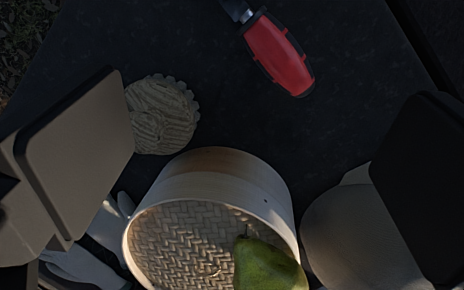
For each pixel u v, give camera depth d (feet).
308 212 1.120
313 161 1.026
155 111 0.871
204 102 0.979
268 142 1.018
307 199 1.124
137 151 0.844
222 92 0.947
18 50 2.793
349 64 0.829
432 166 0.184
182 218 0.852
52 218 0.169
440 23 0.747
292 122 0.960
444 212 0.170
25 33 2.696
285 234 0.803
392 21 0.755
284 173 1.077
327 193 1.067
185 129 0.909
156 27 0.872
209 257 0.907
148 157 1.157
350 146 0.968
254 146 1.037
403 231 0.207
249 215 0.806
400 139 0.222
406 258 0.809
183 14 0.838
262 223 0.813
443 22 0.745
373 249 0.851
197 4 0.817
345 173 1.016
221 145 1.061
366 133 0.933
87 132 0.188
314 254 1.004
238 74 0.905
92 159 0.198
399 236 0.827
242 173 0.918
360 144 0.958
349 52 0.812
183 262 0.949
